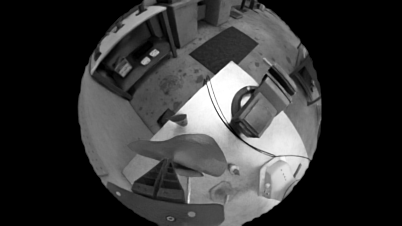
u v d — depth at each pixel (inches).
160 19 44.01
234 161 15.03
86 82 17.88
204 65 57.45
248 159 15.05
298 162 14.31
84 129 10.12
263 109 11.52
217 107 16.64
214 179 14.47
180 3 30.71
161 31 58.14
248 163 14.91
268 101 12.05
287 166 11.91
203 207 2.60
